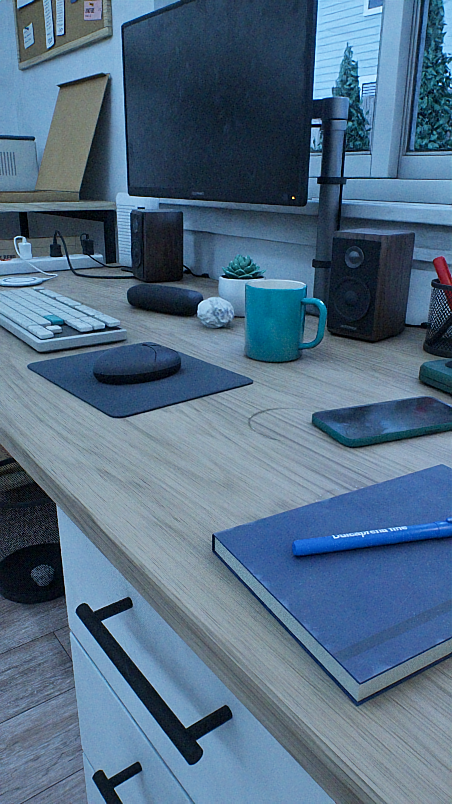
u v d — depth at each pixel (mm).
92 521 426
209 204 1355
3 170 1906
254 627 321
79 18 1721
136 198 1447
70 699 1176
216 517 426
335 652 286
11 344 855
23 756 1057
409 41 1068
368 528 389
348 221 1080
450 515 405
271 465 504
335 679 287
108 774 616
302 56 816
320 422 574
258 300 762
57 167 1823
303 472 493
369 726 263
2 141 1880
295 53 825
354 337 902
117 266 1593
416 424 571
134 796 561
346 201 1089
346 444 539
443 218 897
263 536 379
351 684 277
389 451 533
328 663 291
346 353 833
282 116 869
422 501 423
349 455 524
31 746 1076
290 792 331
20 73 2175
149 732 492
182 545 393
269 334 771
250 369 757
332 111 968
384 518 401
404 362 796
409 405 619
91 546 513
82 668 612
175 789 472
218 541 379
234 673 303
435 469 470
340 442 545
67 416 601
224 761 390
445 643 298
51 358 792
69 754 1062
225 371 738
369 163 1159
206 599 342
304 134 841
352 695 277
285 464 506
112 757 592
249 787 369
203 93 1003
